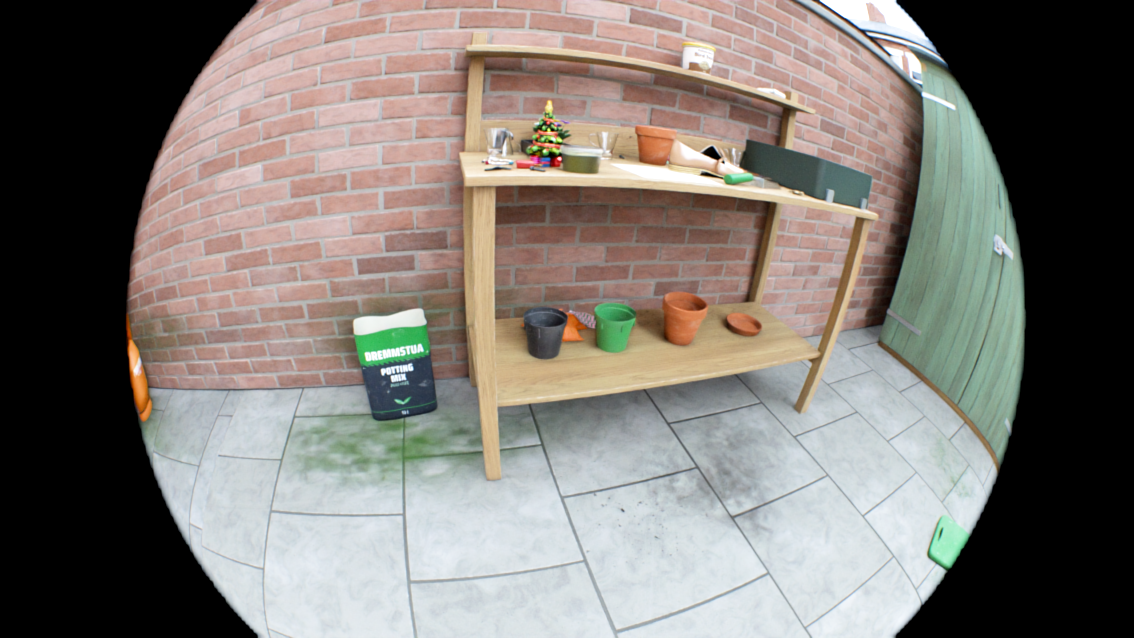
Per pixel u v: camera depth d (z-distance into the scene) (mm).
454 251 1371
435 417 1388
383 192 1203
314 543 835
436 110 1132
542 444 1333
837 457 1289
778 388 1688
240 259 1106
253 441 1094
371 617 690
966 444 1225
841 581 807
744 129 1449
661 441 1378
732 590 852
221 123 845
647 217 1518
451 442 1291
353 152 1106
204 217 972
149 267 888
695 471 1254
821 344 1404
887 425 1437
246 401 1261
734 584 867
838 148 1615
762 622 744
